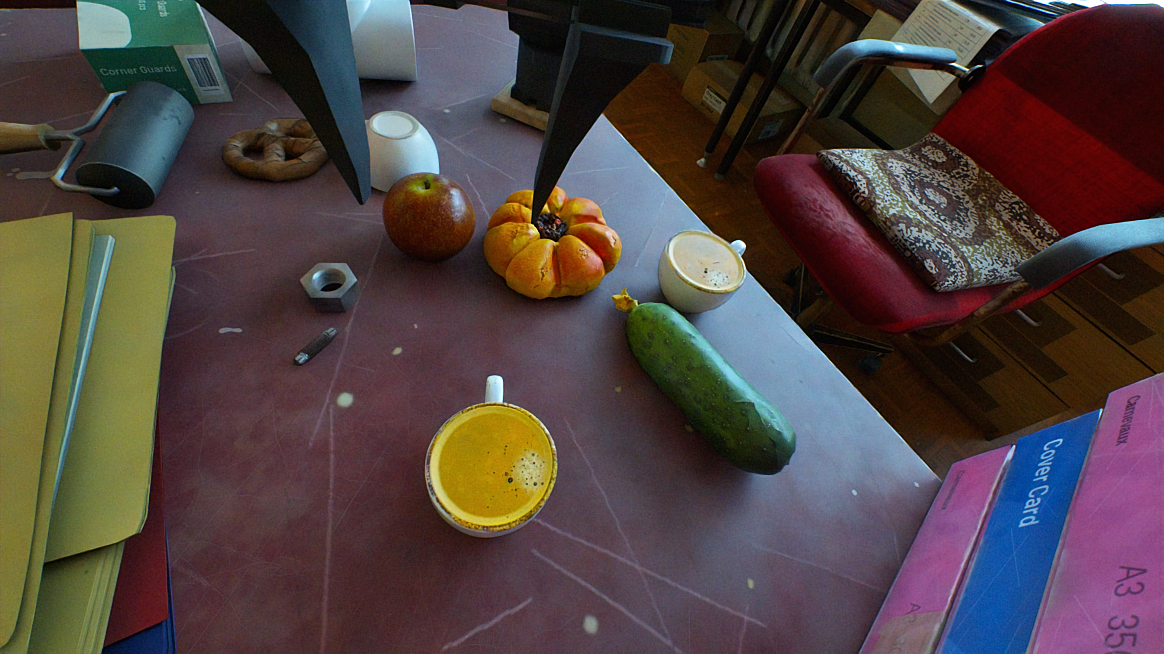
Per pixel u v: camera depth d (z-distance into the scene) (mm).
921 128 2053
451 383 301
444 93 492
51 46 408
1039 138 933
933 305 813
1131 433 206
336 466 258
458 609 231
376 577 232
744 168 1961
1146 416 208
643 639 240
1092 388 1114
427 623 226
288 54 143
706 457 308
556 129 165
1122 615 144
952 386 1413
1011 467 270
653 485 289
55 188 325
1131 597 146
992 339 1260
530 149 466
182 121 358
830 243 869
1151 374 1024
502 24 614
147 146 322
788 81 2491
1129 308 1020
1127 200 832
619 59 136
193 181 354
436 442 233
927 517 305
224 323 293
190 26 384
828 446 333
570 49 161
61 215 273
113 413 229
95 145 307
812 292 1586
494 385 259
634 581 255
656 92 2193
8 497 194
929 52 949
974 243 868
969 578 226
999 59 981
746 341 376
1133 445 199
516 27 430
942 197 953
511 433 245
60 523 200
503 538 254
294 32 136
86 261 263
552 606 241
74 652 180
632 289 383
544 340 336
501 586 241
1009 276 862
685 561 267
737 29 2179
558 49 449
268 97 429
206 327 289
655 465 297
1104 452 209
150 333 256
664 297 385
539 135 484
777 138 2177
